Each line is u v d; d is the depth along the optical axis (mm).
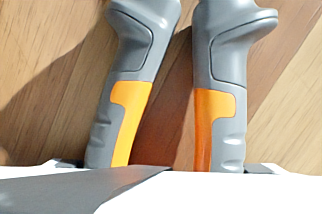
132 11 97
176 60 120
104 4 120
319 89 113
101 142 110
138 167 64
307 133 118
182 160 130
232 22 93
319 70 112
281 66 114
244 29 92
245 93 102
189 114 124
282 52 112
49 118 137
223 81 99
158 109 126
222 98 99
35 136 141
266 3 109
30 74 133
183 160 130
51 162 123
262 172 104
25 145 143
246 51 100
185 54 119
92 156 113
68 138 138
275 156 123
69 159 128
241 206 52
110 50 124
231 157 102
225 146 102
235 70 98
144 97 107
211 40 96
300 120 117
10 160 147
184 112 125
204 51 99
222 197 56
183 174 71
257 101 118
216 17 96
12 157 146
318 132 117
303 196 56
